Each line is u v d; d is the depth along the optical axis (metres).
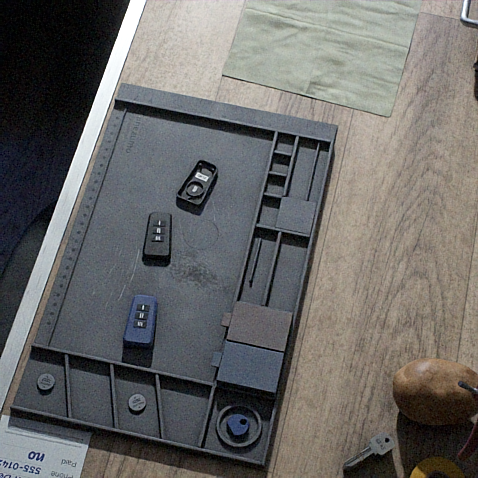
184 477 1.151
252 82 1.399
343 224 1.302
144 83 1.395
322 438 1.174
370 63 1.416
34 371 1.201
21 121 2.343
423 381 1.145
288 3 1.462
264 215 1.302
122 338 1.222
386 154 1.350
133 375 1.201
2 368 1.205
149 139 1.350
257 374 1.188
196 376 1.202
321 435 1.176
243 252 1.277
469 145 1.359
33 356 1.210
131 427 1.173
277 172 1.331
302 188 1.321
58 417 1.169
